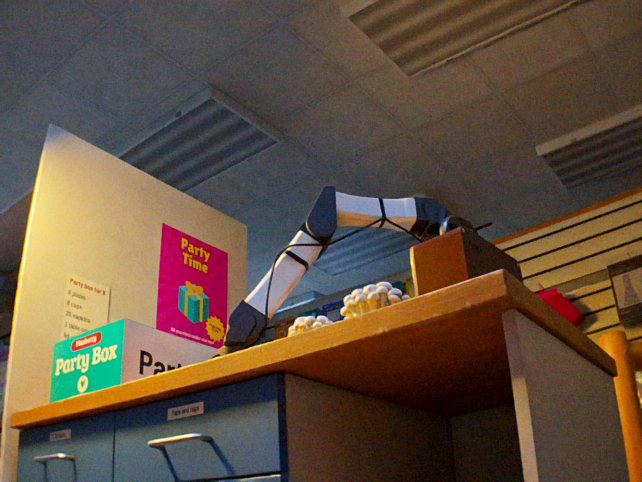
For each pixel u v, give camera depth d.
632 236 3.080
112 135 3.771
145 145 3.765
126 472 1.074
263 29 3.097
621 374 1.531
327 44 3.218
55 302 1.617
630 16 3.030
